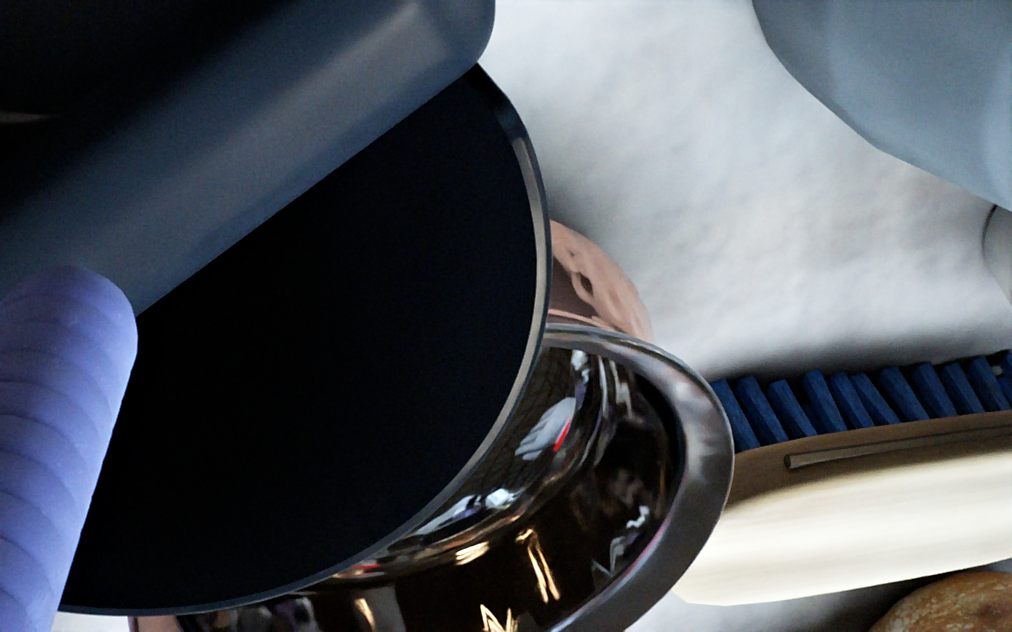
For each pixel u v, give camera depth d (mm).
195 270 230
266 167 217
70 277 176
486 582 428
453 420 252
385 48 210
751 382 466
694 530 391
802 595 476
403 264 268
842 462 444
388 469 258
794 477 437
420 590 429
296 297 284
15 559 137
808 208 422
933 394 486
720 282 432
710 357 454
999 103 299
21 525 140
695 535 392
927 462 451
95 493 264
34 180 217
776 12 348
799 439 450
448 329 257
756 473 438
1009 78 295
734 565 448
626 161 386
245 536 261
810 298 451
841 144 408
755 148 398
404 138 268
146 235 219
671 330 439
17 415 153
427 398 258
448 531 437
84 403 160
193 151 212
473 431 249
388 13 207
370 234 276
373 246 275
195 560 259
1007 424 469
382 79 214
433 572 433
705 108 382
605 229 401
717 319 443
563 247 355
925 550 482
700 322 441
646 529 400
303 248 288
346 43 208
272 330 283
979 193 336
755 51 375
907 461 449
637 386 398
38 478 146
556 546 424
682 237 413
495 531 435
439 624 421
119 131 213
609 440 417
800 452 441
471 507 438
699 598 455
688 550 396
